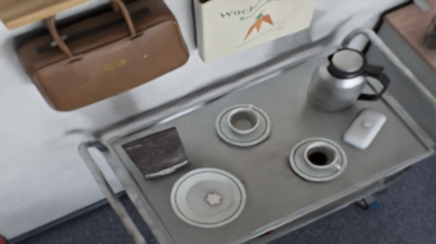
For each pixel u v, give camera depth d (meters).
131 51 1.011
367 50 2.009
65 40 0.973
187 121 1.589
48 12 0.677
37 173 1.678
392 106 1.582
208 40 1.225
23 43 0.982
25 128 1.352
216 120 1.570
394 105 1.583
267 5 1.211
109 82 1.062
